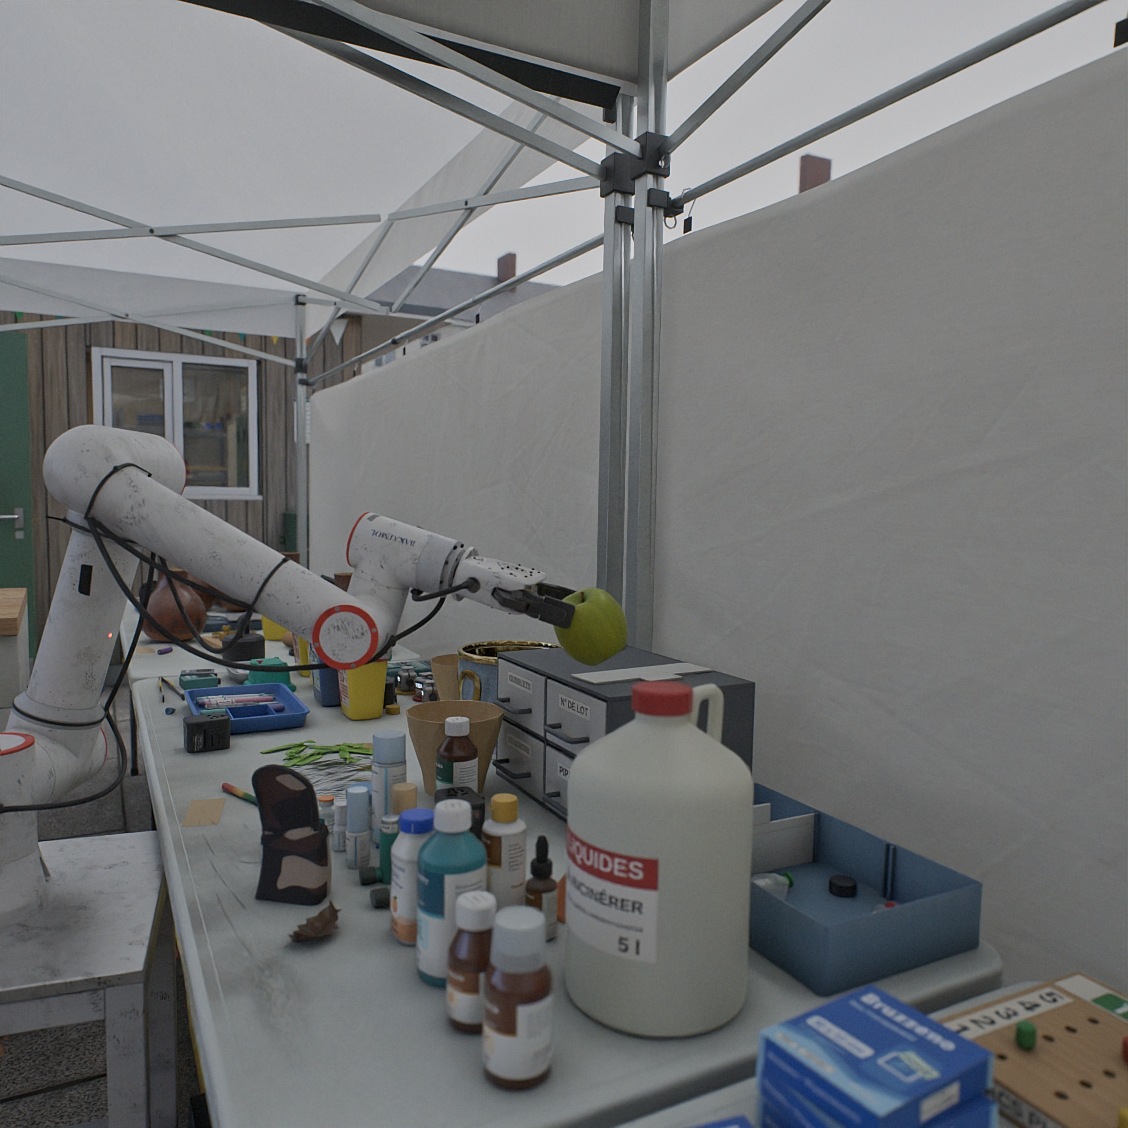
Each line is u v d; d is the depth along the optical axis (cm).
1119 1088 66.8
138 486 107.2
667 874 74.6
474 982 75.7
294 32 142.1
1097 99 94.3
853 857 107.9
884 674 121.0
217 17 238.3
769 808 109.4
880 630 121.4
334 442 407.8
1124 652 93.1
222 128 299.8
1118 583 93.4
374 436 338.6
